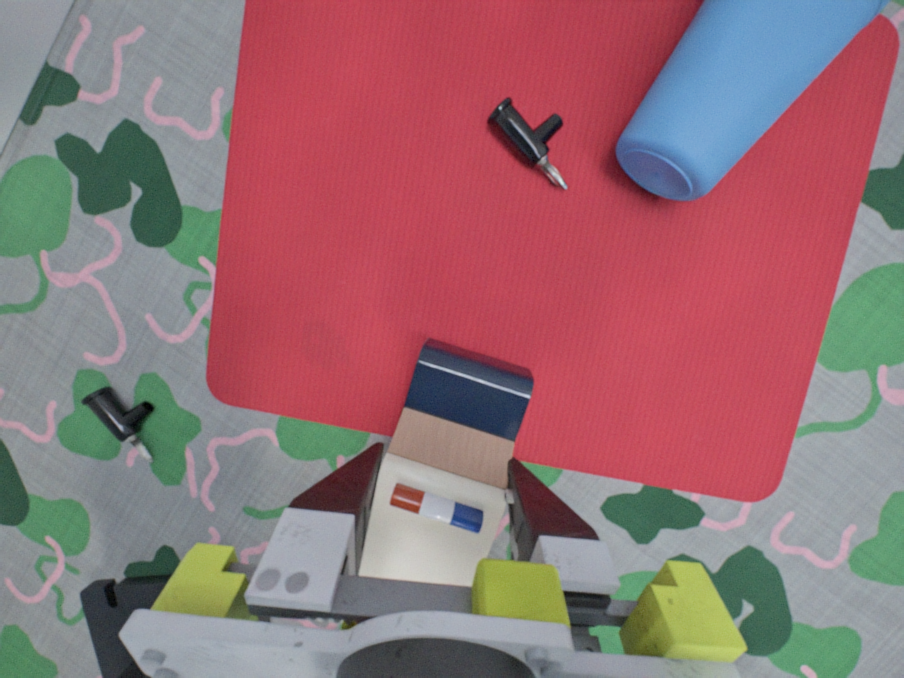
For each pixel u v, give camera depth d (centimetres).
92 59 22.4
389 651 8.7
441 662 8.4
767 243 20.8
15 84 21.9
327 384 23.2
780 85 15.1
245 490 24.8
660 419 22.3
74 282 23.9
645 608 11.1
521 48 20.5
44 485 25.7
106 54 22.3
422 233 21.9
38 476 25.6
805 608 23.4
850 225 20.5
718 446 22.2
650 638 10.7
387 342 22.7
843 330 21.5
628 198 21.0
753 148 20.4
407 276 22.2
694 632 9.9
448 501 16.9
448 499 17.0
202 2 21.6
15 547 26.4
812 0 14.2
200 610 10.4
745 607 23.6
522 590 9.9
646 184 20.0
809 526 22.8
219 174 22.6
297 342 23.1
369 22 20.8
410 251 22.1
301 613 10.2
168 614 9.6
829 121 20.0
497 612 9.4
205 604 10.5
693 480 22.5
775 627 23.7
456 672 8.2
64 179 23.3
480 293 22.1
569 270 21.6
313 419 23.5
